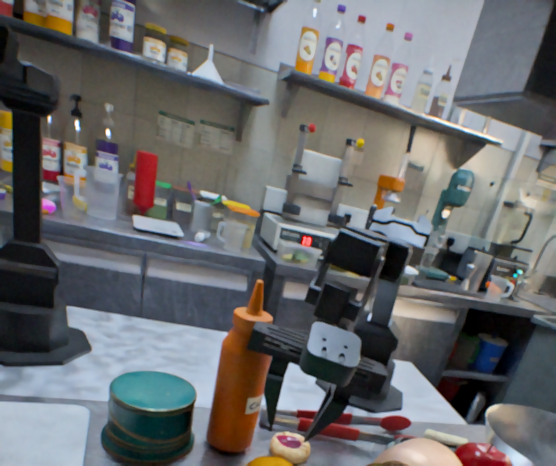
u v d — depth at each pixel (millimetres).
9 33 475
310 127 1779
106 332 1017
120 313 1662
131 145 1952
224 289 1726
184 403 532
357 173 2262
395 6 1986
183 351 1025
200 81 1712
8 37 475
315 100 2065
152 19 1783
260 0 1794
